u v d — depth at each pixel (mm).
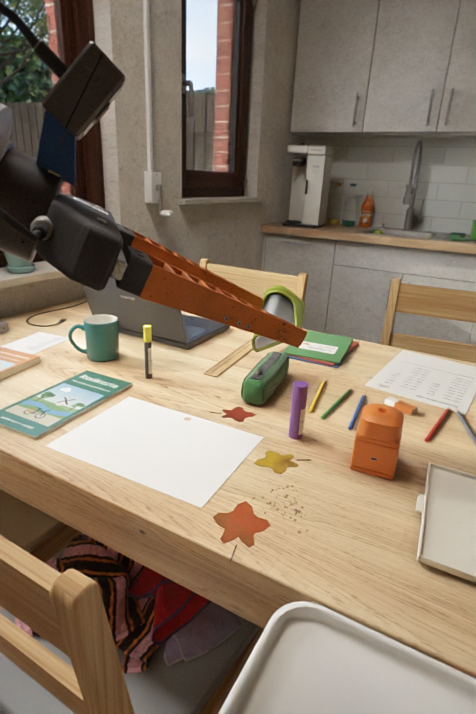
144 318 1179
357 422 854
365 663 415
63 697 469
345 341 1252
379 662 416
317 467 713
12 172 241
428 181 2793
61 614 342
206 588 638
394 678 404
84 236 217
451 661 431
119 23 1522
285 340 305
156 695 665
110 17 1485
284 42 2532
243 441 773
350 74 2535
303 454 745
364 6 2405
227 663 714
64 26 1430
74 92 236
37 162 252
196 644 734
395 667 413
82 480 657
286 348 1178
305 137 3068
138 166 1746
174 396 920
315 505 629
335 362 1107
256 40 2377
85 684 385
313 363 1122
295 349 1175
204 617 779
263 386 877
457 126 2370
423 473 711
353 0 2421
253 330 288
